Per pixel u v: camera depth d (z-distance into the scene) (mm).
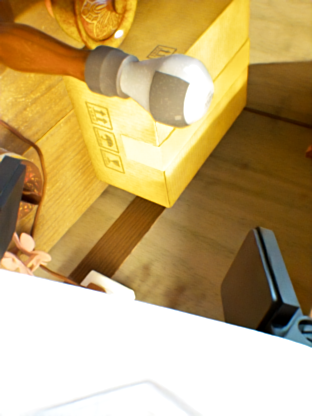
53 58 431
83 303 85
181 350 83
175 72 360
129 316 86
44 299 83
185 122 379
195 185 870
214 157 915
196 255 765
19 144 650
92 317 83
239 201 832
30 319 78
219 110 809
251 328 136
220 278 731
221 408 75
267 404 79
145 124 646
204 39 668
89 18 571
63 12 563
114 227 823
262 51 883
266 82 927
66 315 81
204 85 368
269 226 788
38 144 682
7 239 148
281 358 90
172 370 78
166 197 760
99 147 759
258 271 142
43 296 83
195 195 854
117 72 394
